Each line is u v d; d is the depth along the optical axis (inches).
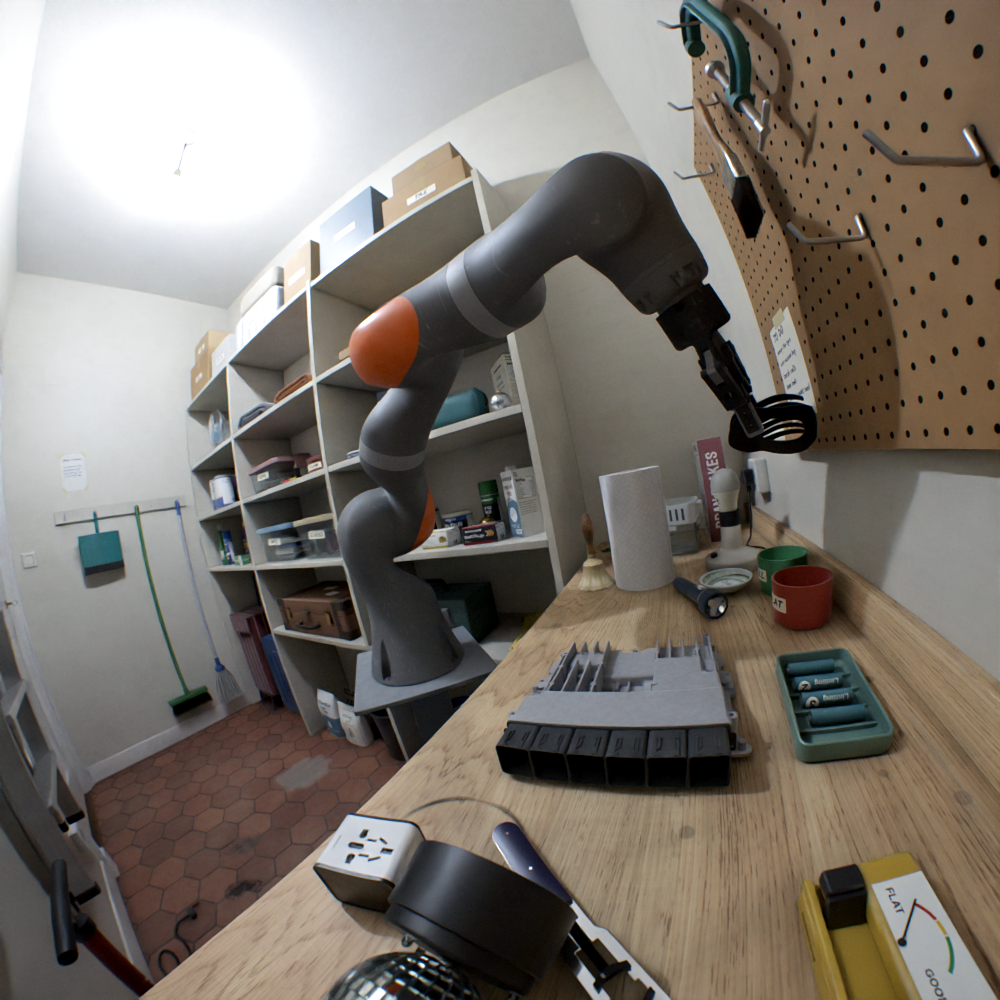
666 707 10.24
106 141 22.27
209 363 66.68
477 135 46.12
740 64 5.94
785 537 23.51
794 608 14.16
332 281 46.48
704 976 2.85
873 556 11.60
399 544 30.54
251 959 3.29
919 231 4.39
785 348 16.23
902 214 4.67
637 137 35.70
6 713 10.47
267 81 28.23
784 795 6.45
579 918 4.76
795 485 21.52
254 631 71.44
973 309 3.71
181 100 24.01
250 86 27.75
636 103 27.26
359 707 25.22
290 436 70.84
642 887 5.35
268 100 31.62
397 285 52.84
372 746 58.36
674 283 12.07
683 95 15.39
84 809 26.04
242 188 47.28
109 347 53.34
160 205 40.41
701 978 2.83
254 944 3.70
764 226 13.25
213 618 73.14
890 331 7.09
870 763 5.89
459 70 36.65
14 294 29.97
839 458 14.13
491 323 17.27
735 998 2.23
